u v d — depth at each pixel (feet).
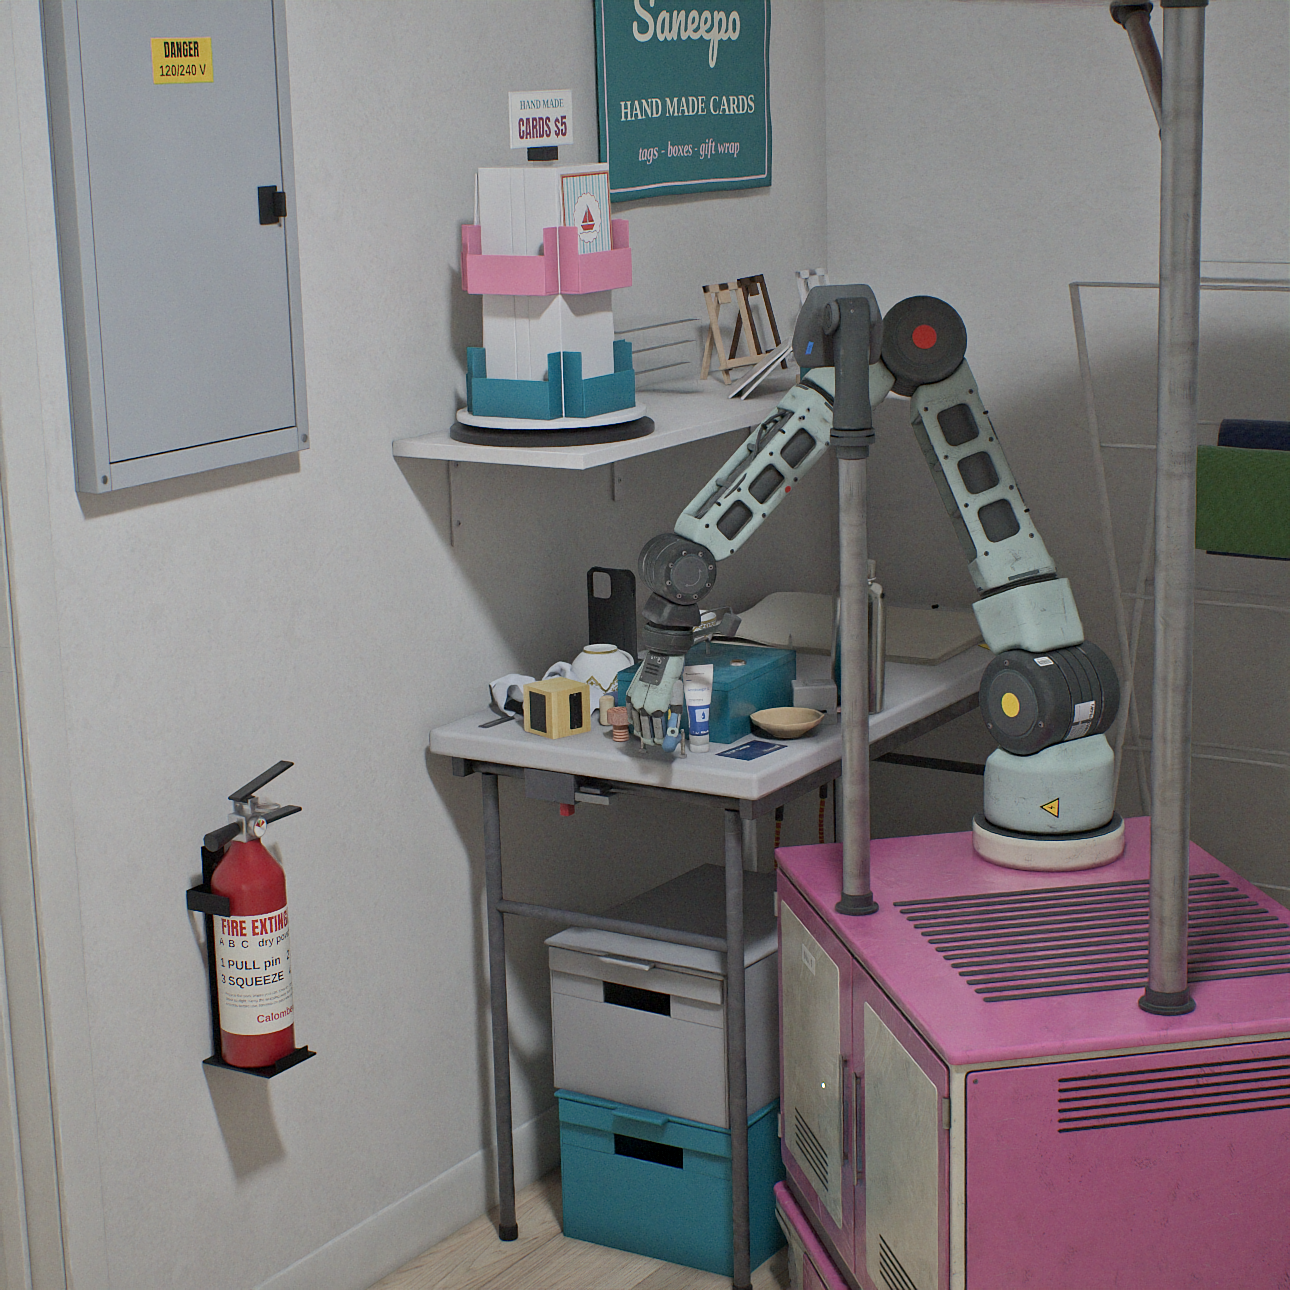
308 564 10.923
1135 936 9.859
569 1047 11.955
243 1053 10.522
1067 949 9.738
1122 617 12.767
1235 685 13.642
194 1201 10.701
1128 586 13.851
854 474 9.833
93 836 10.003
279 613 10.797
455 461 11.681
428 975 11.917
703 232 13.299
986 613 10.781
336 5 10.732
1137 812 14.084
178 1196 10.615
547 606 12.440
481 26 11.570
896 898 10.373
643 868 13.399
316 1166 11.358
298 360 10.567
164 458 9.965
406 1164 11.914
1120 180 13.428
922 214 14.057
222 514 10.445
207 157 10.015
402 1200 11.893
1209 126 13.124
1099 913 10.130
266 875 10.405
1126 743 14.038
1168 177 8.480
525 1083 12.672
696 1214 11.746
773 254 13.913
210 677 10.477
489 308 11.236
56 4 9.318
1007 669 10.667
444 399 11.604
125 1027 10.255
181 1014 10.525
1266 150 12.995
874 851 10.986
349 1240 11.571
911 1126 9.274
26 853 9.725
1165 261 8.544
